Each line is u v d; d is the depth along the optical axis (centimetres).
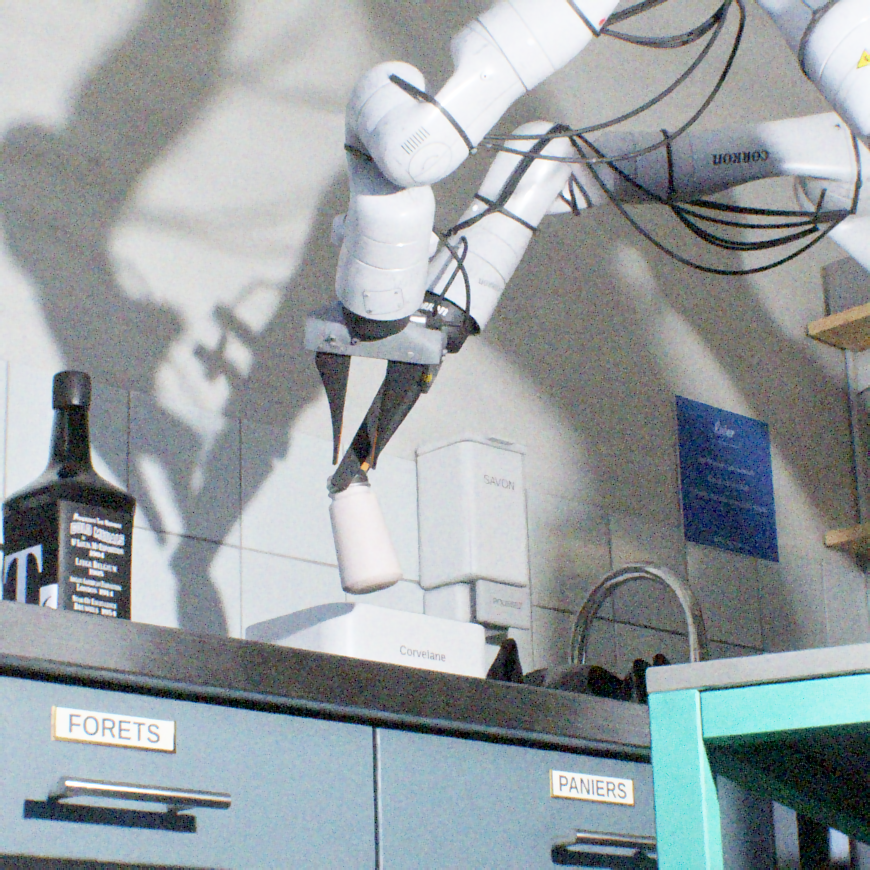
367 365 263.4
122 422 235.0
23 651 147.7
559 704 183.4
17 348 228.1
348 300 181.8
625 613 285.3
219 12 259.9
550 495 280.5
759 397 317.7
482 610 252.7
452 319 203.8
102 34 246.3
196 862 157.3
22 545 179.7
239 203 255.0
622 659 282.7
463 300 203.4
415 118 167.7
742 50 336.0
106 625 153.0
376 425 196.1
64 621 150.6
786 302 328.2
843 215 213.0
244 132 258.2
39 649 148.7
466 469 257.8
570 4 167.6
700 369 309.4
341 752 169.4
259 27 264.0
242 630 240.1
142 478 235.2
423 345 186.4
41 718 151.0
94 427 232.3
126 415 235.6
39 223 233.9
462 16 291.2
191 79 254.3
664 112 317.9
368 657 209.3
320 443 254.6
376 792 171.3
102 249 239.1
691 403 305.4
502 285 206.8
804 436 323.3
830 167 210.3
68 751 152.0
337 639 208.7
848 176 210.6
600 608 282.1
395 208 175.1
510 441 261.8
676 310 308.8
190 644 157.8
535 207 206.7
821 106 348.0
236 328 250.1
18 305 229.5
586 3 167.8
